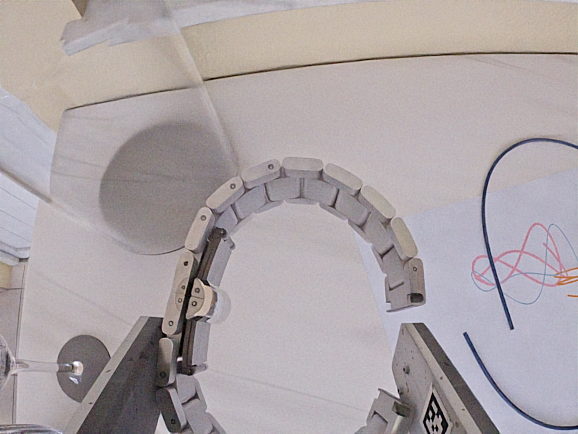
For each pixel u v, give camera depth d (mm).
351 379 257
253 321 279
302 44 348
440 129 327
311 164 116
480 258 280
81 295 299
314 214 307
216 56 352
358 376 257
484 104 334
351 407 249
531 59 352
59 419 259
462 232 289
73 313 293
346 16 318
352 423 245
